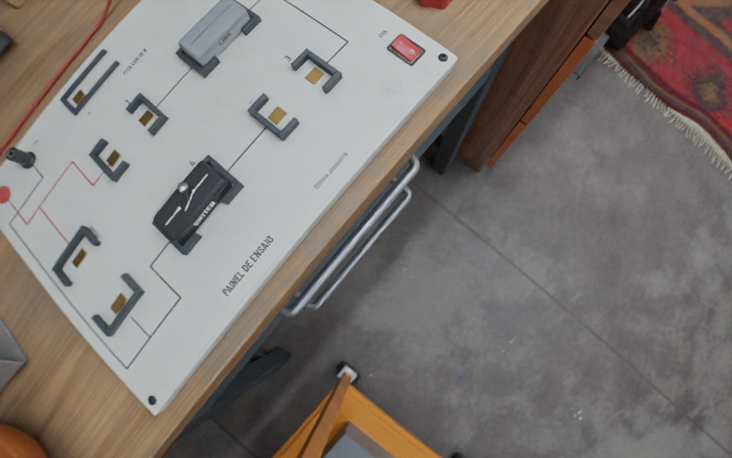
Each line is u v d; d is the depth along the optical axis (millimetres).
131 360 283
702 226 1202
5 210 301
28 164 301
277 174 299
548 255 1200
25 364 299
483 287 1191
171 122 306
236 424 1150
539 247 1203
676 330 1161
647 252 1195
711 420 1118
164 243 294
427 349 1172
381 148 312
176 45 316
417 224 1218
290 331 1184
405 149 317
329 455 833
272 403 1158
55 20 343
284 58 311
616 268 1190
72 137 307
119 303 288
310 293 388
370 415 940
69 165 304
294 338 1182
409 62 307
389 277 1200
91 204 299
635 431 1123
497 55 353
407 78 307
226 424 1150
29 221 299
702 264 1185
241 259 291
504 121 876
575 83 1270
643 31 1290
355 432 891
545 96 700
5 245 313
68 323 303
